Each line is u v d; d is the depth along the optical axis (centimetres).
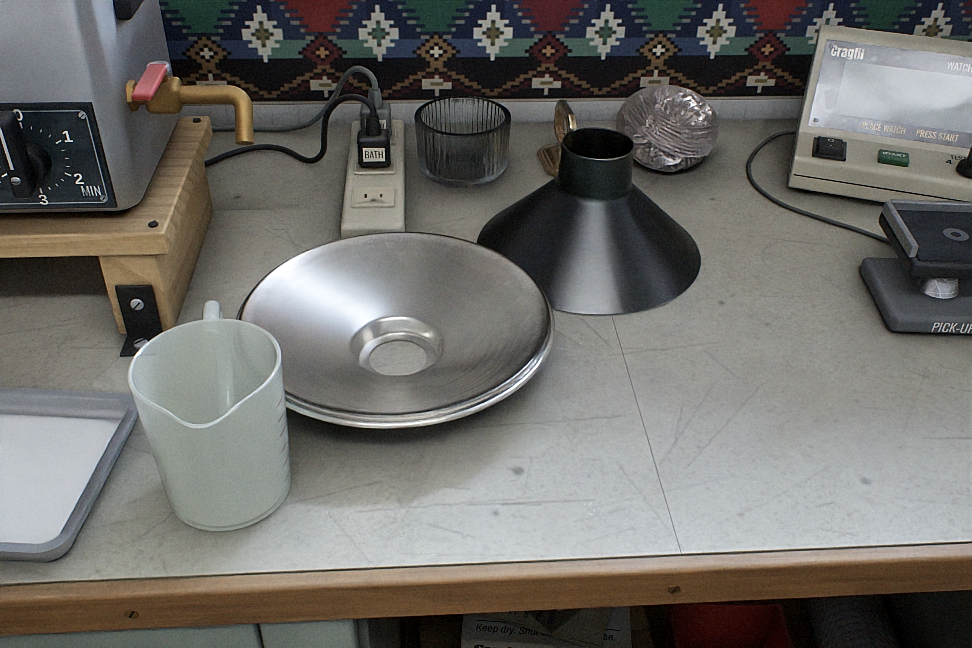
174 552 53.5
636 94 90.6
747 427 62.8
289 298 68.2
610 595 54.1
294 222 82.9
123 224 64.9
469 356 65.1
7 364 66.6
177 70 95.1
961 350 70.0
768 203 87.2
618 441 61.5
